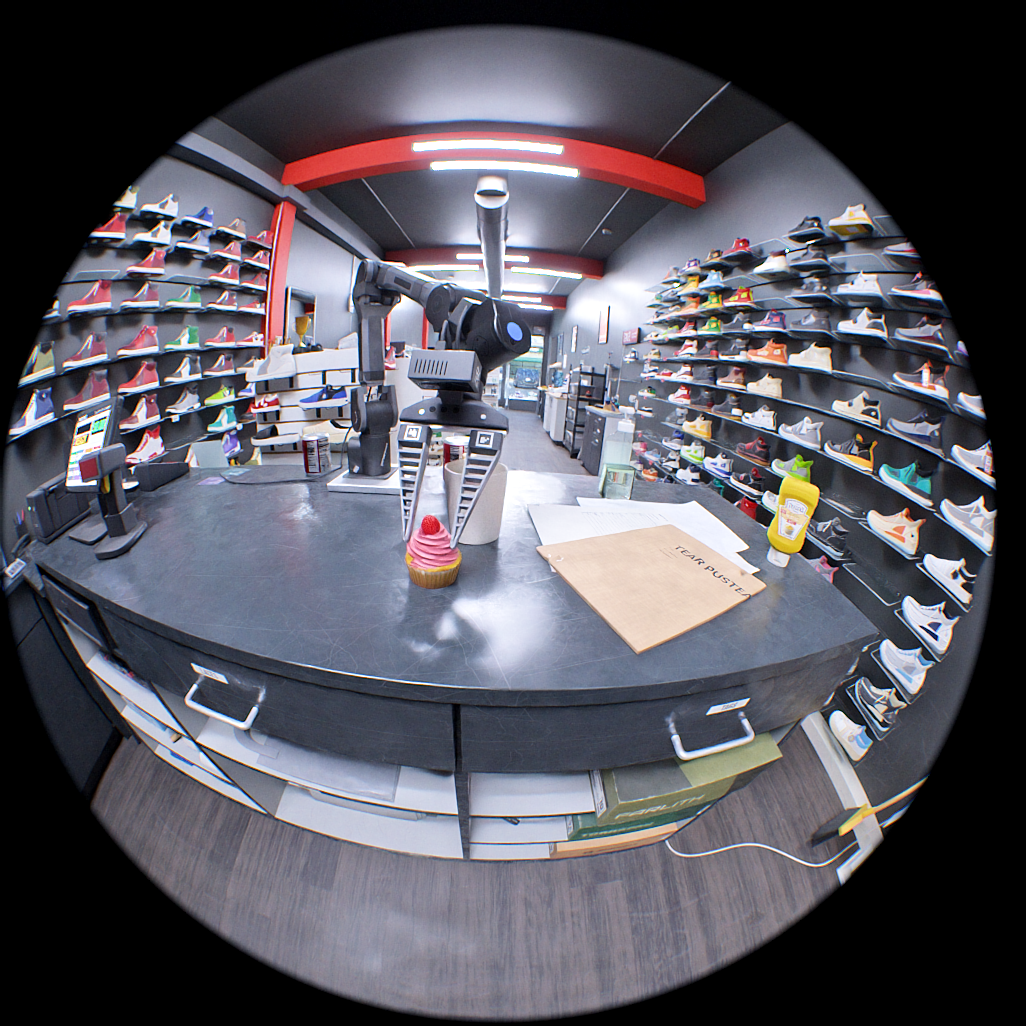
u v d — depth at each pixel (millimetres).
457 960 379
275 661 259
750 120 568
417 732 300
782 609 354
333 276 3219
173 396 1446
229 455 2026
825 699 338
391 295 545
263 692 289
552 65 646
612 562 449
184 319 1332
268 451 1499
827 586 398
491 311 347
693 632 327
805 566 460
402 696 269
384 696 276
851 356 918
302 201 1837
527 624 339
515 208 3108
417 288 425
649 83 625
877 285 530
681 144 1221
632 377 3989
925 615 490
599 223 3246
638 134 1272
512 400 11303
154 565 343
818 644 283
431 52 505
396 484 648
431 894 606
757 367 1720
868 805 435
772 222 1113
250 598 327
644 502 688
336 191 2294
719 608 357
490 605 364
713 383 2130
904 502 713
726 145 991
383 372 620
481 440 390
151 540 401
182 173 583
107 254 457
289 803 696
